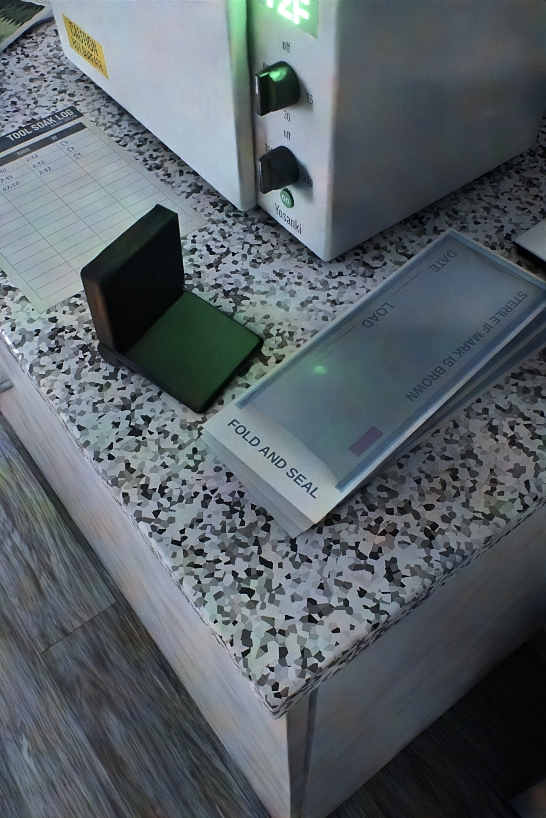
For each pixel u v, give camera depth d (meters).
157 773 1.168
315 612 0.389
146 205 0.583
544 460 0.440
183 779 1.162
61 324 0.513
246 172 0.526
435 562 0.404
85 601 1.336
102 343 0.476
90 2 0.580
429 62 0.448
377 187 0.499
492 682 1.236
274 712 0.372
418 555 0.406
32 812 1.141
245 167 0.522
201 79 0.498
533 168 0.599
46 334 0.508
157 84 0.557
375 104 0.443
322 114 0.435
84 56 0.646
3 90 0.685
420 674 0.629
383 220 0.530
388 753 0.972
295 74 0.435
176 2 0.473
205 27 0.460
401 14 0.407
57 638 1.298
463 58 0.465
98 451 0.451
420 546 0.409
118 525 0.646
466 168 0.552
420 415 0.423
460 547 0.409
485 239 0.552
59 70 0.702
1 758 1.187
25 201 0.590
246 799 1.144
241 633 0.384
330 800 0.901
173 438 0.455
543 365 0.481
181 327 0.487
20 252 0.556
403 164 0.500
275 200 0.534
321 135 0.446
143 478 0.439
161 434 0.457
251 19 0.444
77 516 1.141
